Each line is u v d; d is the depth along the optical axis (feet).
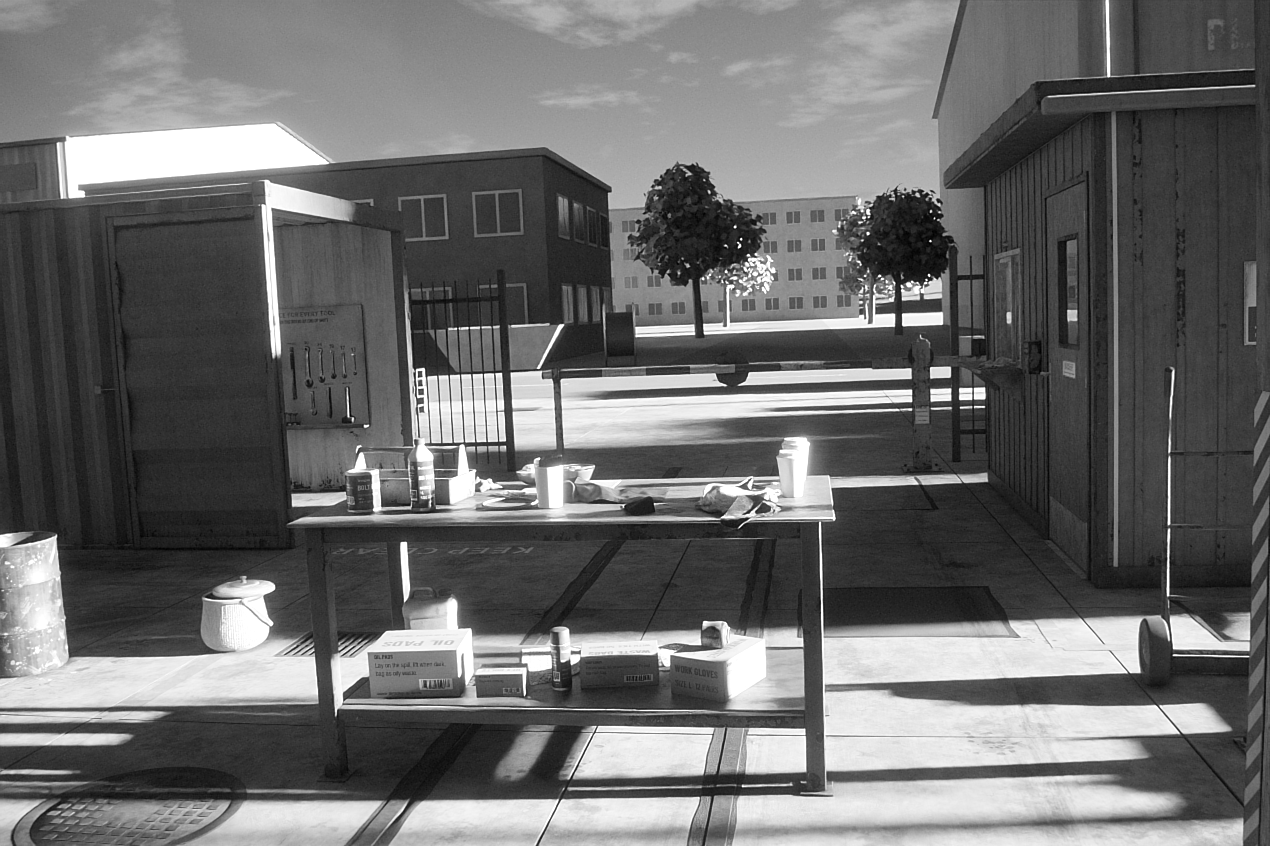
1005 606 17.068
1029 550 20.782
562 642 11.745
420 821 10.545
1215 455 13.162
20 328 24.606
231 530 24.134
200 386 23.803
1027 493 23.674
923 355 30.850
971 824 9.971
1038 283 21.903
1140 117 16.981
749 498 10.792
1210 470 17.387
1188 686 13.160
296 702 14.071
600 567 21.006
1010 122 18.981
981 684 13.645
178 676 15.288
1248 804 9.045
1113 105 16.390
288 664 15.694
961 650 15.024
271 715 13.621
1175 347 17.279
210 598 16.763
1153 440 17.479
